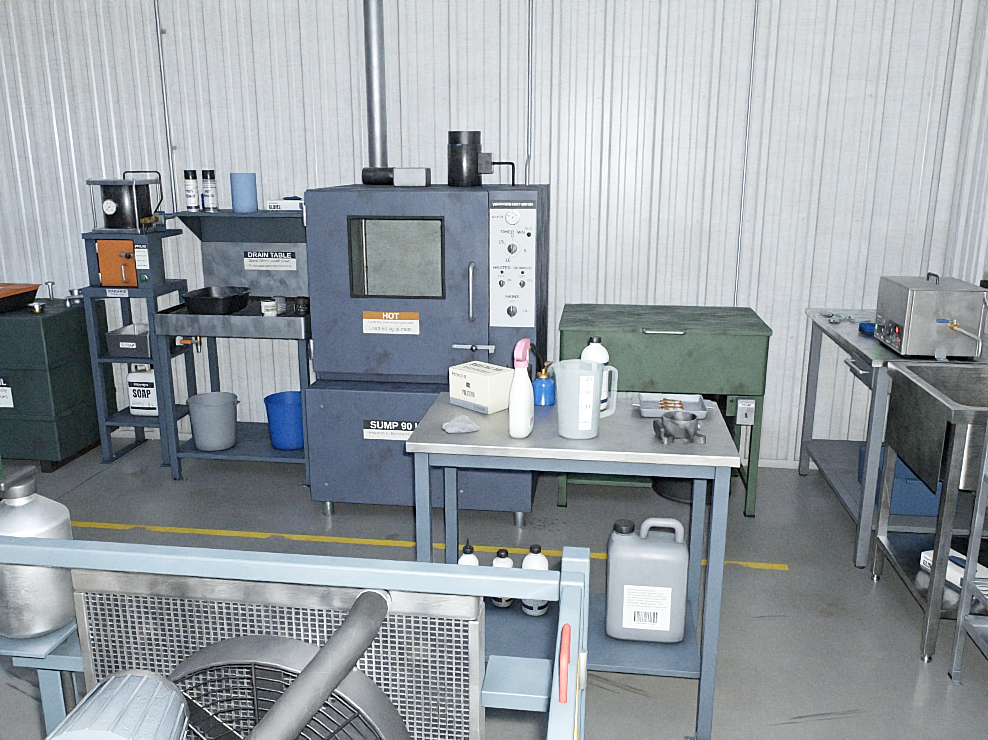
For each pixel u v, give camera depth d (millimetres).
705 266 4387
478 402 2576
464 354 3796
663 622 2536
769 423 4564
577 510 4052
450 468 2809
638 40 4182
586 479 4093
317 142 4526
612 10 4146
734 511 4038
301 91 4471
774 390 4517
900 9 3991
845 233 4265
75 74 4596
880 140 4136
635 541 2526
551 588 1012
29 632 1222
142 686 879
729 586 3337
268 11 4387
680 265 4423
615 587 2534
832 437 4536
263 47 4442
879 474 3563
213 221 4656
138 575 1174
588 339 3861
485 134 4389
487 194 3607
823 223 4274
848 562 3531
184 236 4755
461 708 1165
